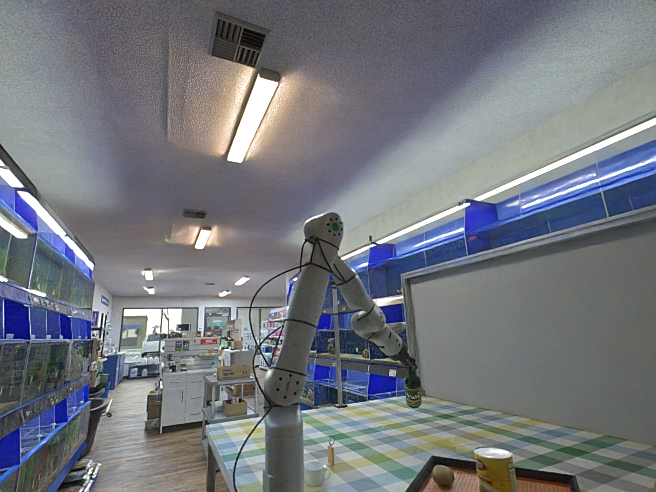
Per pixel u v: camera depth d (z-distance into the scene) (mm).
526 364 1536
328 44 1826
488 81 2158
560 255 1433
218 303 13064
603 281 1286
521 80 2162
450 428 1409
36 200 2070
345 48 1857
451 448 1178
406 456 1123
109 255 6108
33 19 1613
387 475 984
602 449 1108
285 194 3771
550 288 1462
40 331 2550
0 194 1864
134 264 6922
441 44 1859
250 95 2189
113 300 11433
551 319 1450
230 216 4389
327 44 1826
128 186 3405
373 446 1233
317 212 4384
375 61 1956
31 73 1933
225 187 3526
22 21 1620
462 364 1864
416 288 2249
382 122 2537
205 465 3346
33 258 1859
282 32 1741
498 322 1679
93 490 2895
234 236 5280
